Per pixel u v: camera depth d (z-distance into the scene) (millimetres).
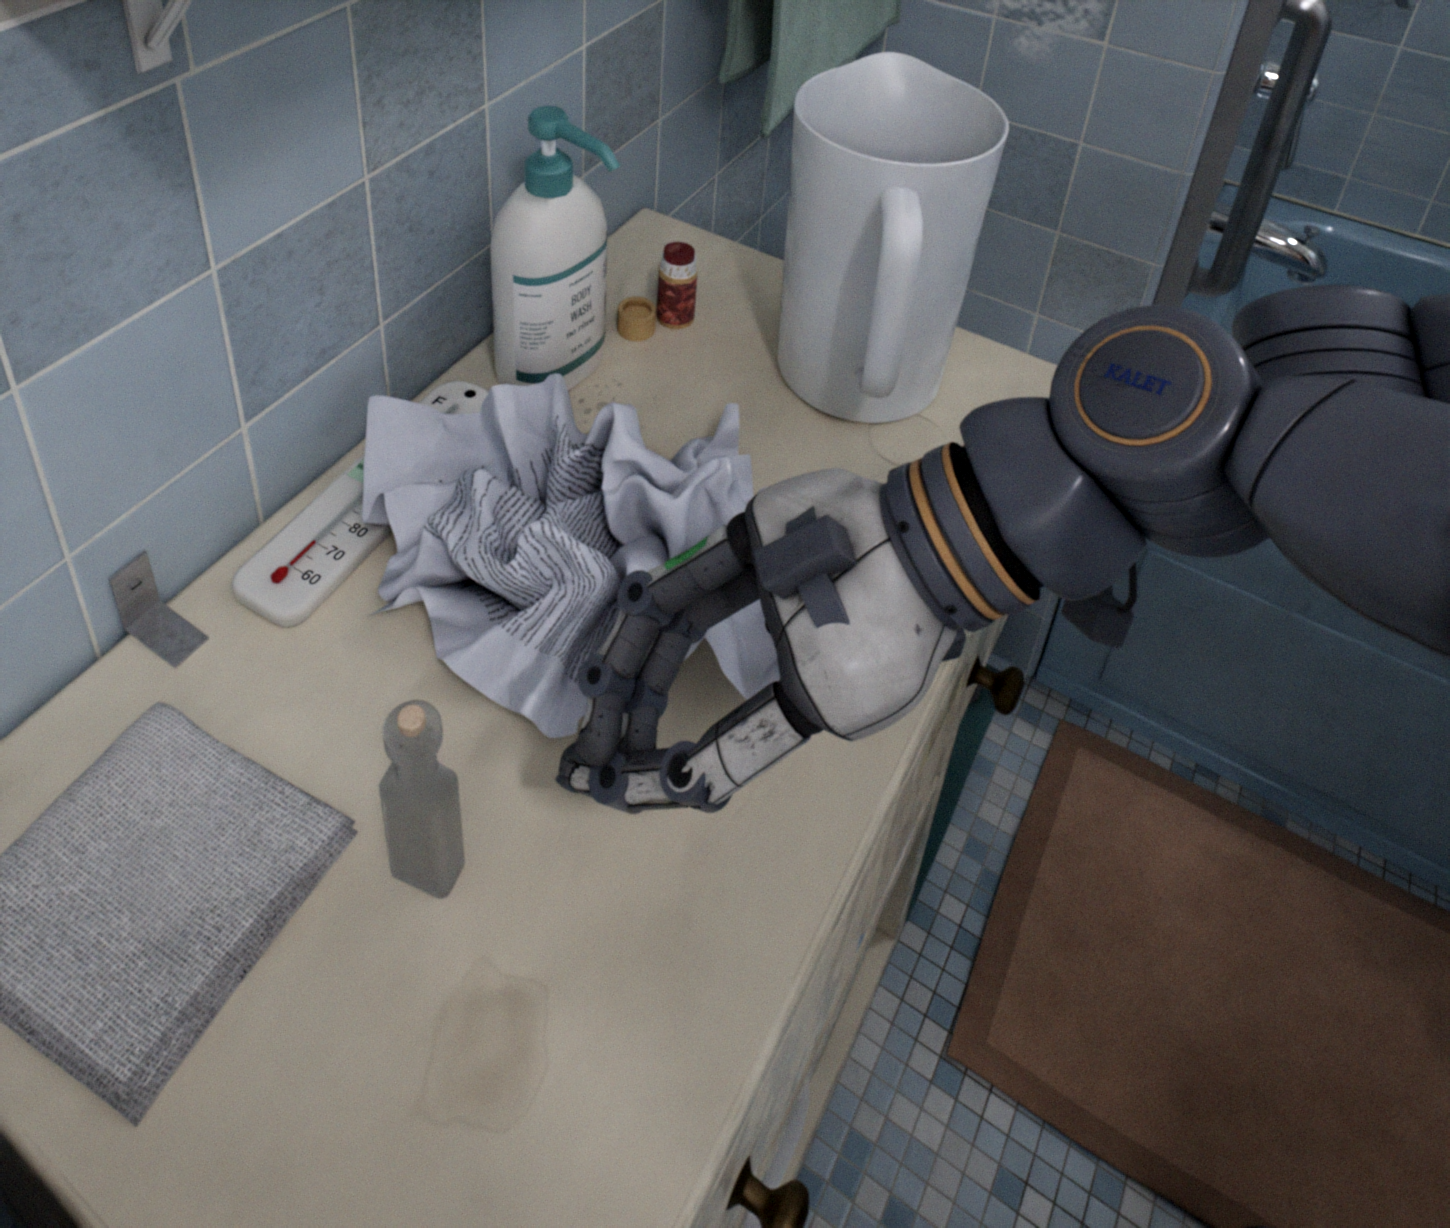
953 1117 1116
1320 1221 1048
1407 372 423
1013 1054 1153
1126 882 1296
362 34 640
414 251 740
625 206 969
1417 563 304
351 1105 445
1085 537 379
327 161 647
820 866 526
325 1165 430
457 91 728
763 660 603
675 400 784
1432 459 310
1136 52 1113
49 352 530
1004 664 1536
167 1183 424
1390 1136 1104
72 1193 421
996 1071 1142
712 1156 436
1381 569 312
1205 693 1377
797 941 499
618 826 539
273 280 639
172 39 535
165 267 572
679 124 1008
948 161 771
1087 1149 1094
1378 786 1299
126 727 574
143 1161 429
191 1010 462
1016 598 390
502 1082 453
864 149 794
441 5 690
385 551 670
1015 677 729
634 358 819
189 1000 466
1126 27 1108
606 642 459
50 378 534
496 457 724
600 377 802
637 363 815
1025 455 388
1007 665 1534
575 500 641
